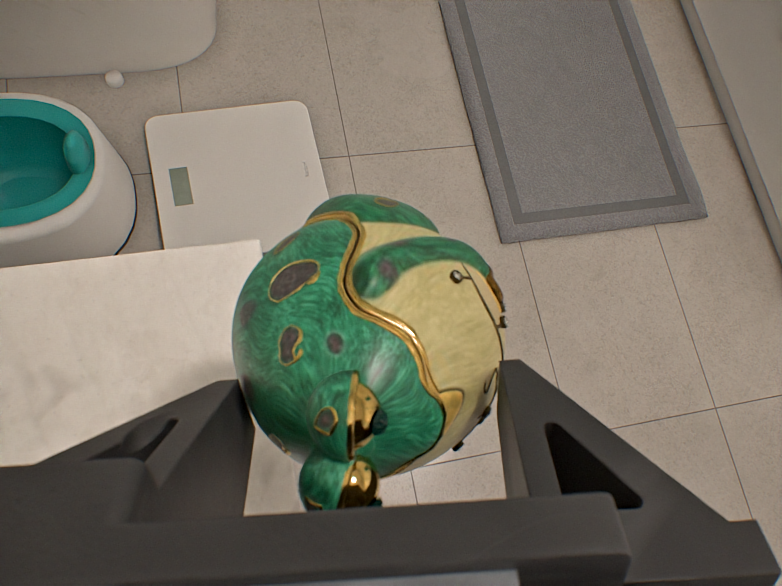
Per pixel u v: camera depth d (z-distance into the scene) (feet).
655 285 4.180
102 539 0.234
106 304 0.764
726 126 4.696
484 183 4.198
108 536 0.234
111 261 0.781
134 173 3.810
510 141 4.289
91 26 3.543
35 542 0.235
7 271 0.757
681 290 4.202
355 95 4.238
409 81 4.345
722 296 4.241
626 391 3.915
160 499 0.276
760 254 4.397
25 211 3.114
